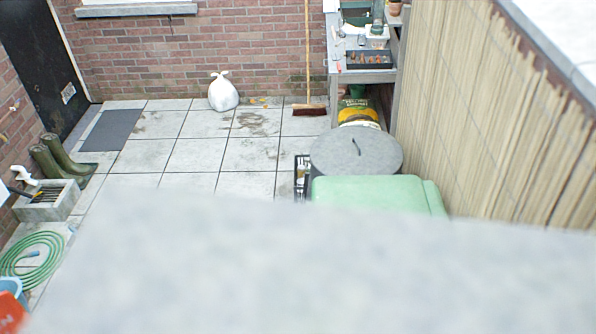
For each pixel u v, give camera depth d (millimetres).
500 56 1307
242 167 3511
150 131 3968
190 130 3949
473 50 1542
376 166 2182
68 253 386
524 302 407
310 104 3968
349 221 458
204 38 3959
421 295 399
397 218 470
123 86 4314
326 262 414
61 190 3213
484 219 1460
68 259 382
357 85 3717
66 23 3874
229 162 3568
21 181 3171
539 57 1119
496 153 1357
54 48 3801
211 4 3756
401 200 1733
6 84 3034
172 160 3623
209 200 456
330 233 442
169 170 3525
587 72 887
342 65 2941
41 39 3625
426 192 1798
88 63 4123
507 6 1240
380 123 3438
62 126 3900
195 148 3734
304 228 443
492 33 1367
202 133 3903
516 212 1222
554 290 422
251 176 3419
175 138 3866
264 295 379
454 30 1748
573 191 949
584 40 976
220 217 440
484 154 1456
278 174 3422
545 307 405
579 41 978
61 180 3255
